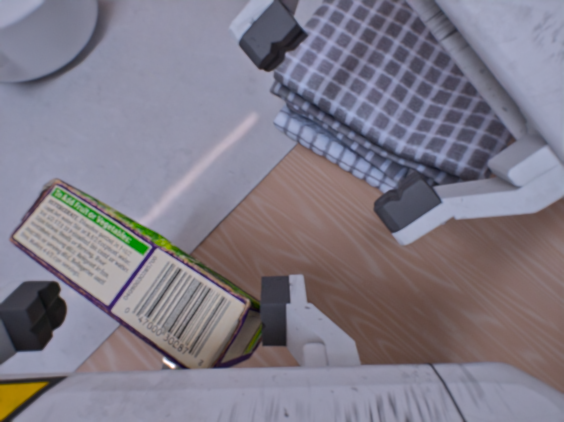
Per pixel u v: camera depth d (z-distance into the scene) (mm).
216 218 252
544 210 264
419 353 235
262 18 105
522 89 86
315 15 225
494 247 255
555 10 79
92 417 68
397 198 110
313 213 258
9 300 113
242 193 258
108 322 232
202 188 258
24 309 109
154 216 251
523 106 89
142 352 230
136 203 253
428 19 111
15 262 240
